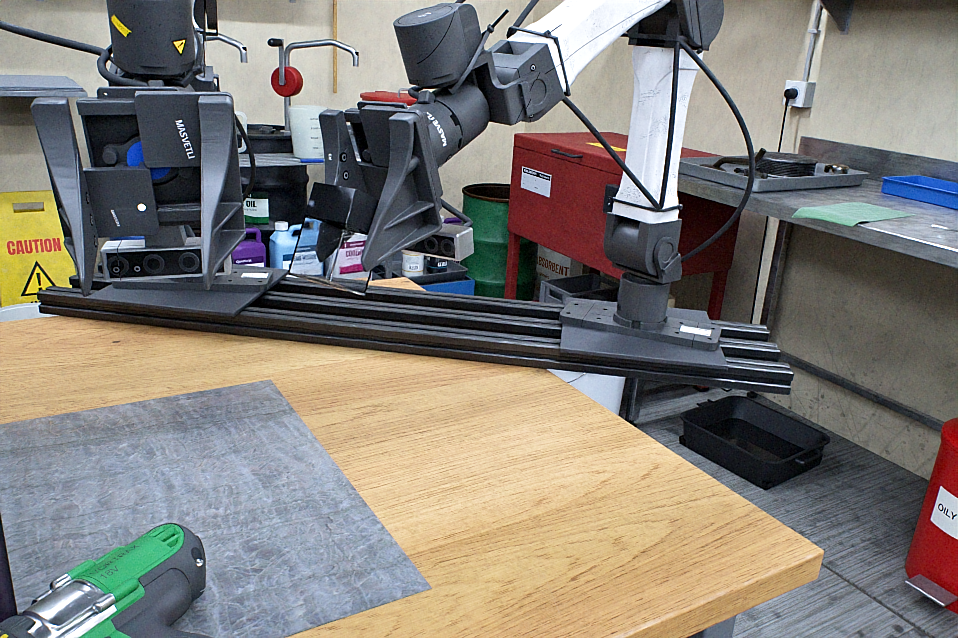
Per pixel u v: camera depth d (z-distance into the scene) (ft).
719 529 2.212
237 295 3.434
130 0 1.784
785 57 9.282
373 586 1.897
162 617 1.591
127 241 1.969
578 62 2.544
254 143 10.401
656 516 2.254
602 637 1.787
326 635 1.741
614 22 2.609
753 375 3.079
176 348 3.158
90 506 2.128
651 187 3.006
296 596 1.848
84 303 3.366
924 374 8.324
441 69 2.219
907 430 8.566
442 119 2.232
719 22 2.853
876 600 6.567
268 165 9.535
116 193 1.769
